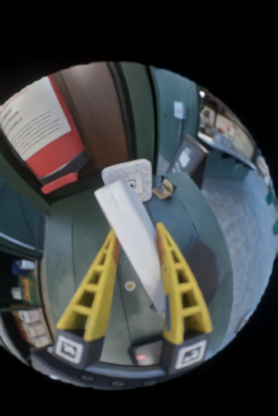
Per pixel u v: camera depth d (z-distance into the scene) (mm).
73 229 320
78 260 273
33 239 1161
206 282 163
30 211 1246
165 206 292
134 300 202
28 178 267
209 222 236
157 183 337
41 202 368
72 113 141
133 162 214
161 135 1397
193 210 266
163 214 283
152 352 102
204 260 190
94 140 246
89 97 103
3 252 928
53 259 288
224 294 123
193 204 274
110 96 108
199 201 274
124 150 296
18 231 924
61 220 348
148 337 140
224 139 408
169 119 873
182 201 287
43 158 131
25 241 1011
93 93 91
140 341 137
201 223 243
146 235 64
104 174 222
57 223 347
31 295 839
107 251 70
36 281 1045
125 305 200
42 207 397
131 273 233
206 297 143
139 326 164
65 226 332
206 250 199
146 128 190
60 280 254
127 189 71
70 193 454
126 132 240
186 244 232
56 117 81
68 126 114
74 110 134
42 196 355
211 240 213
